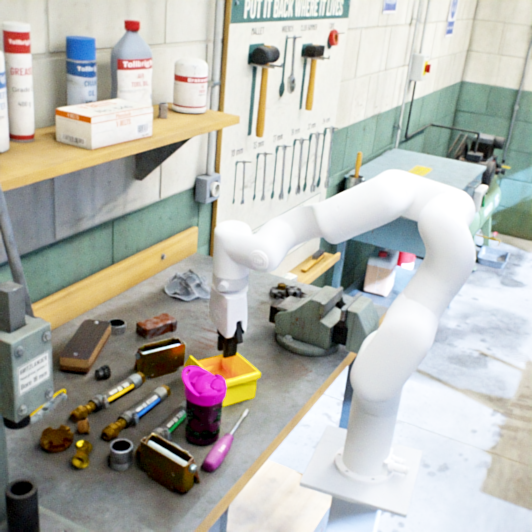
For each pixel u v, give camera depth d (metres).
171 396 1.592
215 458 1.365
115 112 1.508
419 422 3.164
